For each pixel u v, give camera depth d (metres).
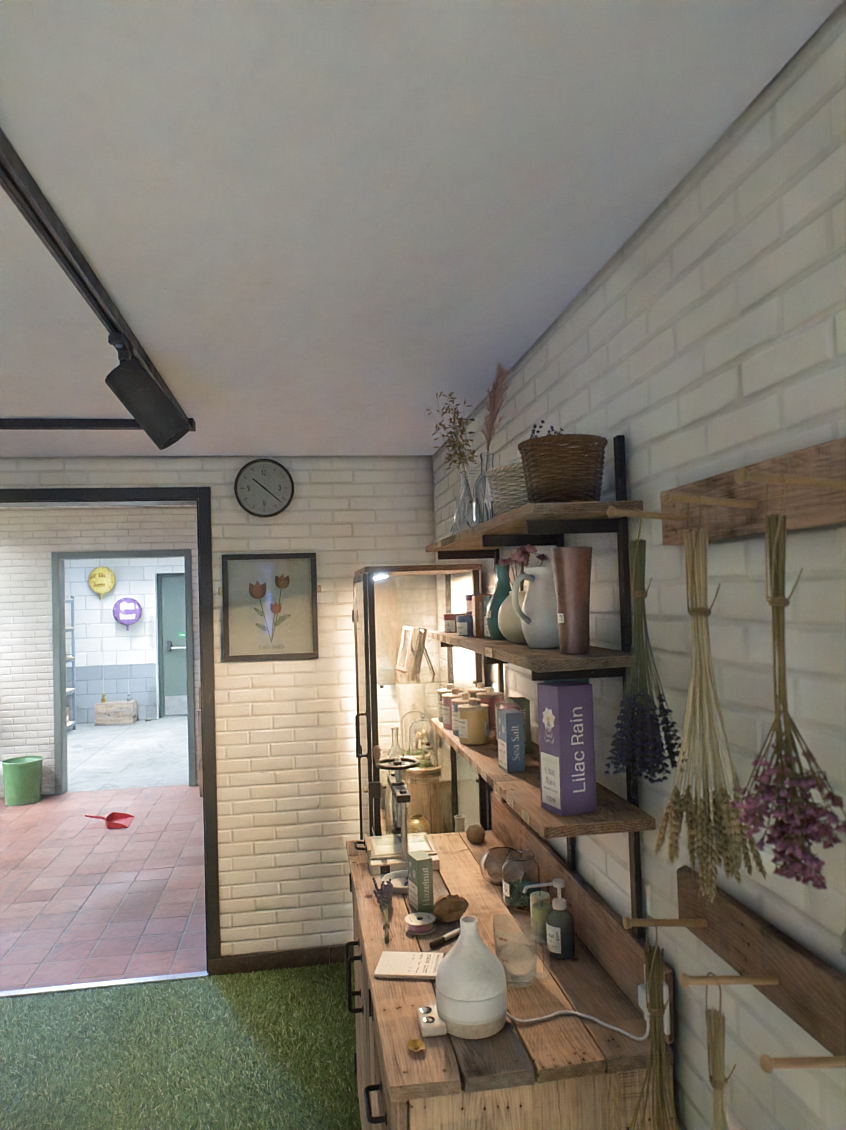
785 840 0.863
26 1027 3.171
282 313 1.856
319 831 3.676
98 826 5.974
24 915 4.302
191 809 6.380
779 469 1.009
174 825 5.940
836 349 0.939
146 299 1.745
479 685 2.535
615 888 1.666
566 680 1.596
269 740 3.656
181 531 7.260
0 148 1.100
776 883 1.088
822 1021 0.952
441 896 1.946
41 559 7.070
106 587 11.057
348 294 1.751
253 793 3.636
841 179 0.922
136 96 1.044
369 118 1.108
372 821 2.664
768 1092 1.119
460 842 2.542
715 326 1.213
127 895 4.551
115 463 3.596
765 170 1.071
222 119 1.100
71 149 1.161
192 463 3.646
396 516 3.781
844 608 0.938
